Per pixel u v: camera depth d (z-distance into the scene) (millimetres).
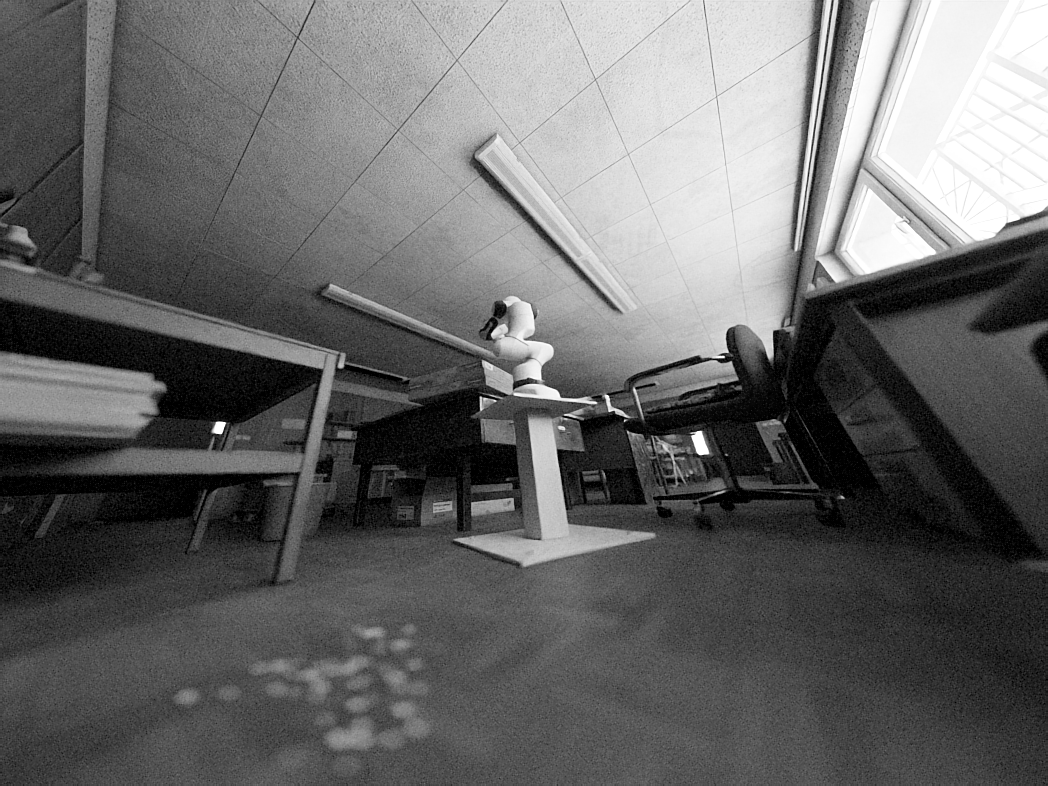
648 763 189
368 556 876
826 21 1420
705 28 1457
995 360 582
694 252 2929
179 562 973
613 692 254
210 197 2108
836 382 908
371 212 2298
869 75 1517
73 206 1806
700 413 1117
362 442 1908
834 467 1520
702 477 6509
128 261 2605
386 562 785
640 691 253
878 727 204
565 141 1903
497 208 2332
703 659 291
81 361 854
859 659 276
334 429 5194
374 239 2543
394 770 195
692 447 6784
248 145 1815
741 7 1399
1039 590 390
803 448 2414
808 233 2726
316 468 4679
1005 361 575
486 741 213
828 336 845
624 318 4058
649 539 860
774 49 1546
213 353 856
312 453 769
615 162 2050
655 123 1837
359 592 557
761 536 806
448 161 1974
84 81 1334
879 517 971
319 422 808
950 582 432
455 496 1783
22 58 1009
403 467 5876
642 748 200
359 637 381
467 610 443
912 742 192
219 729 241
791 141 1988
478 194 2211
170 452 587
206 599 574
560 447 1793
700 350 5279
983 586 412
